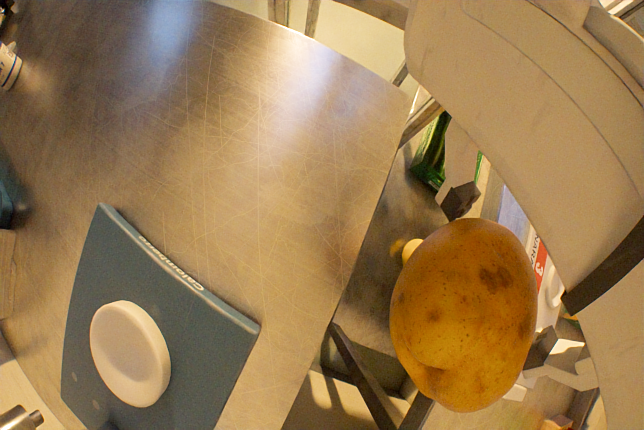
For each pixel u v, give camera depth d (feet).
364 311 3.089
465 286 0.240
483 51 0.202
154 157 0.659
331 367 3.582
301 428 1.813
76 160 0.589
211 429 0.534
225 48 0.729
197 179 0.681
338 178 0.756
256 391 0.654
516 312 0.210
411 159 3.392
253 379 0.657
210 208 0.682
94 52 0.619
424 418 0.788
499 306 0.216
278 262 0.704
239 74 0.730
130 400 0.440
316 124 0.759
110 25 0.639
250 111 0.727
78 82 0.598
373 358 3.707
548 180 0.173
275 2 1.256
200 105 0.699
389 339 3.113
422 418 0.796
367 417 2.478
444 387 0.237
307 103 0.760
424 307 0.258
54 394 0.440
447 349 0.228
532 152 0.185
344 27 4.164
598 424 0.632
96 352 0.435
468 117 0.257
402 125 0.813
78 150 0.593
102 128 0.622
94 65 0.619
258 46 0.750
